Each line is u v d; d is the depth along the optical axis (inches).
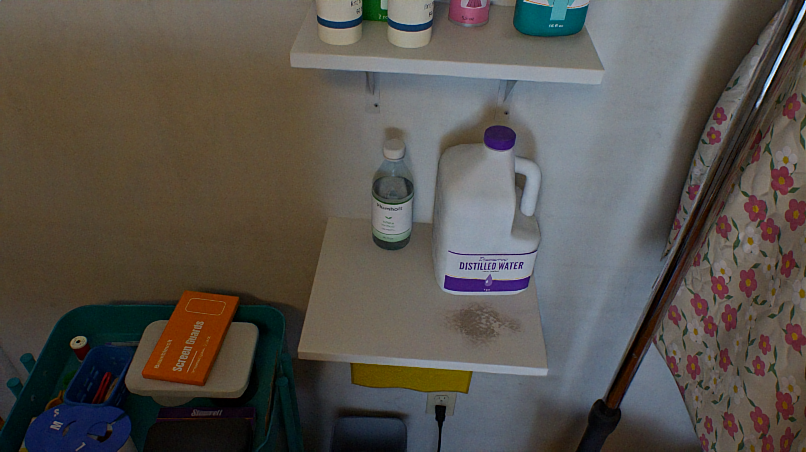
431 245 40.01
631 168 38.33
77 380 39.37
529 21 28.45
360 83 35.57
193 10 33.26
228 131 38.41
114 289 49.39
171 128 38.53
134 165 40.71
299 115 37.29
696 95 34.72
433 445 62.71
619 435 59.18
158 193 42.23
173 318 41.59
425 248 40.43
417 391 56.35
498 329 35.39
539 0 27.72
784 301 24.77
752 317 27.20
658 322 26.10
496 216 32.84
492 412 57.90
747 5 31.20
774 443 25.41
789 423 24.54
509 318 36.05
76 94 37.30
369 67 27.16
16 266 48.27
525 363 33.62
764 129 28.49
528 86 35.02
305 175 40.36
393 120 37.10
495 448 62.32
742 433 27.71
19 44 35.29
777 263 25.76
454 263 35.28
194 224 43.98
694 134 36.42
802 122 24.04
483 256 34.81
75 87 36.98
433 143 38.03
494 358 33.81
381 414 59.39
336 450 57.98
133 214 43.70
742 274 28.26
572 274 44.92
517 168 33.96
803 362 23.80
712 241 29.91
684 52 33.08
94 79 36.52
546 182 39.48
